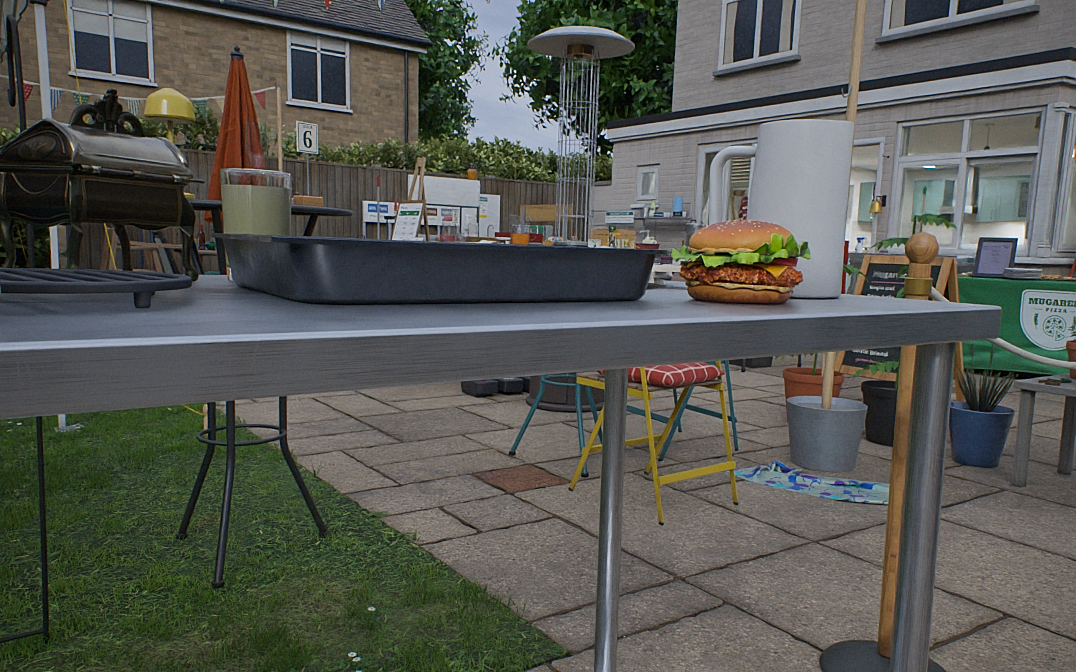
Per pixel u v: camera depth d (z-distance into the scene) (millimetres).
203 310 564
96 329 443
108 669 1811
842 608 2231
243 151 7375
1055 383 3339
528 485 3211
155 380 419
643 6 13989
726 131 10632
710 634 2049
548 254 730
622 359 597
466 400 4853
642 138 11901
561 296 751
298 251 626
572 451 3754
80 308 549
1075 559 2677
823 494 3240
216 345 434
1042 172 7660
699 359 643
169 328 458
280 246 648
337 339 471
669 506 3018
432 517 2815
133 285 553
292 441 3784
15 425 3934
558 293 748
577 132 15389
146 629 1990
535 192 12339
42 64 3678
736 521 2888
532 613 2123
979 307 873
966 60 9313
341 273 633
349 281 638
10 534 2573
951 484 3464
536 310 661
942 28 9423
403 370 497
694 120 10974
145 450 3529
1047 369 6164
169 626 1976
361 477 3253
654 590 2290
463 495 3062
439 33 21324
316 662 1855
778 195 918
